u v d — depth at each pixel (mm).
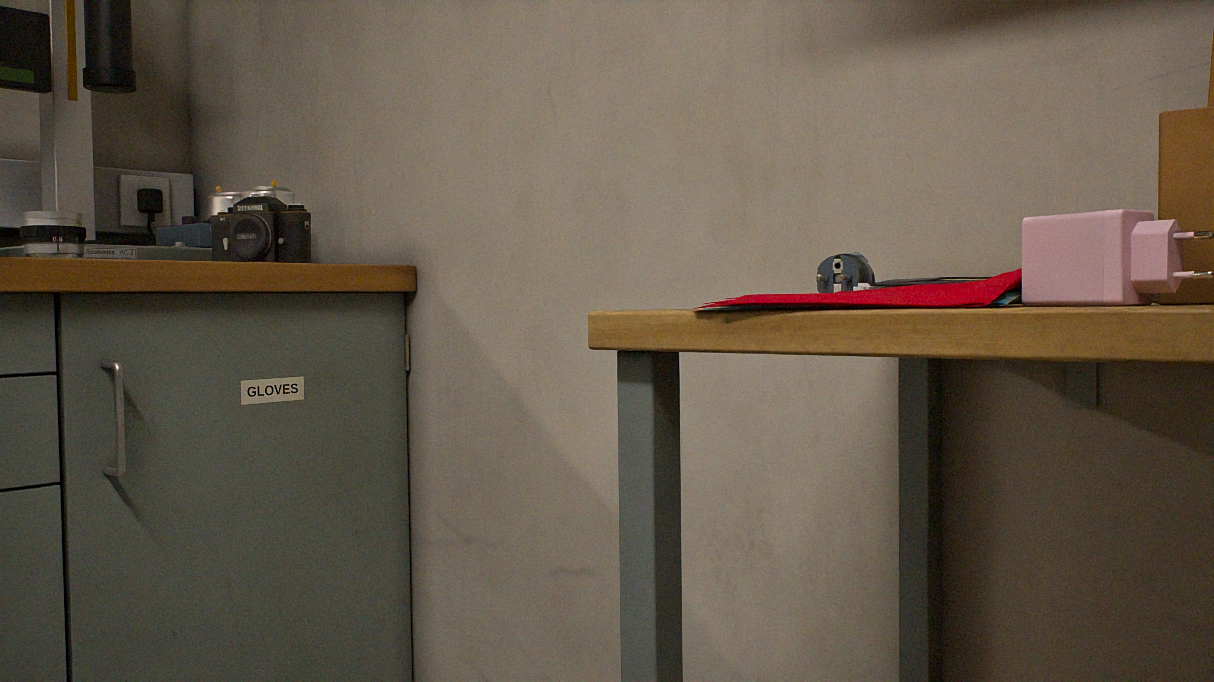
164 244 1566
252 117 1792
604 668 1326
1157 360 482
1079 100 938
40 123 1605
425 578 1545
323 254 1676
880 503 1076
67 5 1584
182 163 1918
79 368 1203
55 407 1184
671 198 1231
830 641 1119
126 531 1245
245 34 1796
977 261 1003
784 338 607
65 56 1586
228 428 1339
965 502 1019
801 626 1141
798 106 1120
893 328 564
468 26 1441
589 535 1334
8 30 1465
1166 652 910
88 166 1613
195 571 1309
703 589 1223
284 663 1403
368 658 1502
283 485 1398
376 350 1504
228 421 1338
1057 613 967
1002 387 992
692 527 1230
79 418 1204
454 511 1498
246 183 1812
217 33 1853
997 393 995
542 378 1377
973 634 1019
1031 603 982
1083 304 564
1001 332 527
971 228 1005
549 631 1386
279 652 1397
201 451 1312
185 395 1296
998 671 1005
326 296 1442
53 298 1181
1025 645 987
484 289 1441
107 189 1773
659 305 1249
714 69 1186
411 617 1569
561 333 1352
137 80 1855
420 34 1506
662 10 1230
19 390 1156
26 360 1161
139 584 1258
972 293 563
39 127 1737
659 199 1243
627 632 711
